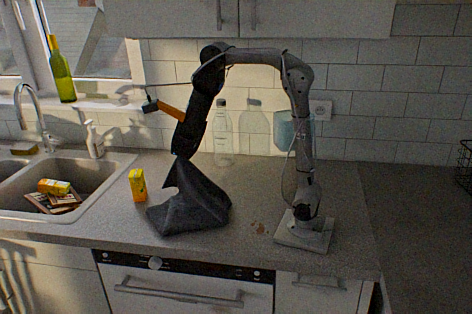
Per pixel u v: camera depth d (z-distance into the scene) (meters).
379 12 0.866
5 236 1.092
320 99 1.332
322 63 1.268
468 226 1.044
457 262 0.914
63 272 1.192
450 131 1.302
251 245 0.988
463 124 1.281
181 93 1.423
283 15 0.909
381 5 0.858
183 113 0.942
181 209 1.094
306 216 0.930
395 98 1.280
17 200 1.366
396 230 1.034
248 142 1.476
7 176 1.516
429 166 1.374
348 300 1.015
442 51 1.178
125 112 1.501
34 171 1.448
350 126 1.362
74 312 1.296
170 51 1.347
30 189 1.428
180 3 0.940
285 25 0.919
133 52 1.482
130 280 1.149
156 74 1.402
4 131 1.684
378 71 1.245
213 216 1.068
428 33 1.160
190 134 0.966
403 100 1.278
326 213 1.115
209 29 0.959
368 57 1.229
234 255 0.955
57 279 1.217
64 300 1.271
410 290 0.836
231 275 1.046
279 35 0.934
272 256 0.948
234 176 1.335
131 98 1.611
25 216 1.127
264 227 1.058
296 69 0.789
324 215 1.106
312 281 1.004
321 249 0.945
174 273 1.094
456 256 0.934
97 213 1.139
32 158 1.502
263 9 0.910
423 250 0.957
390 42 1.193
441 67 1.202
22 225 1.091
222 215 1.053
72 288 1.227
